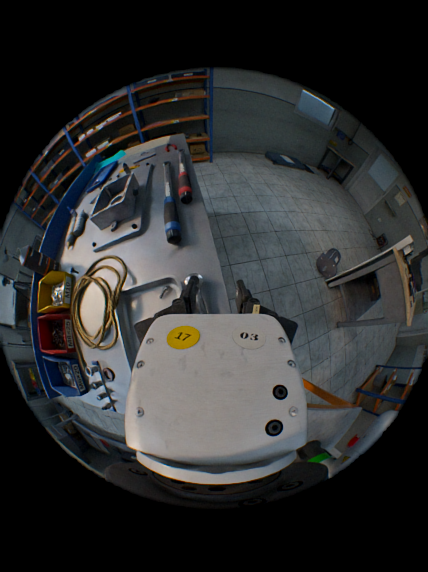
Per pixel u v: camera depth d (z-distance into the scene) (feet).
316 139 3.595
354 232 4.776
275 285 3.945
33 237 2.920
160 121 2.565
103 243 0.886
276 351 0.224
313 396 3.063
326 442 0.388
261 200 4.748
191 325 0.294
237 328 0.282
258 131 4.196
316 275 4.058
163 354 0.220
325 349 3.475
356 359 3.278
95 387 0.565
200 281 0.794
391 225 2.933
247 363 0.202
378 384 1.984
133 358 0.731
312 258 4.203
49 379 0.382
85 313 0.801
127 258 0.908
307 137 3.737
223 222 4.413
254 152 5.939
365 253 4.498
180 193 0.960
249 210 4.581
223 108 2.592
